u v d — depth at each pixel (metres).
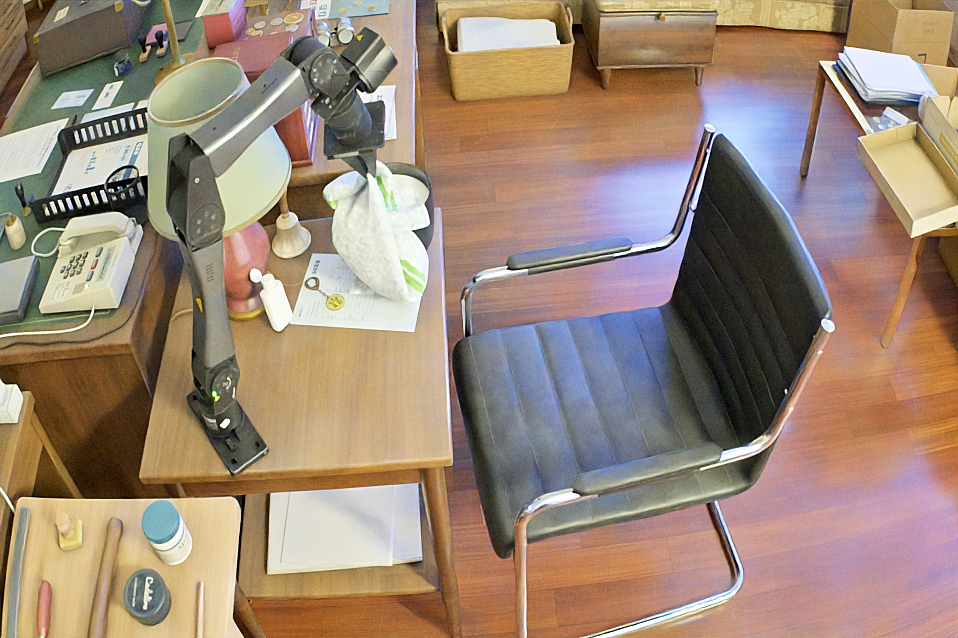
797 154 2.866
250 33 1.650
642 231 2.611
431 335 1.431
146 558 1.111
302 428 1.313
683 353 1.718
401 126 1.729
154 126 1.171
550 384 1.640
